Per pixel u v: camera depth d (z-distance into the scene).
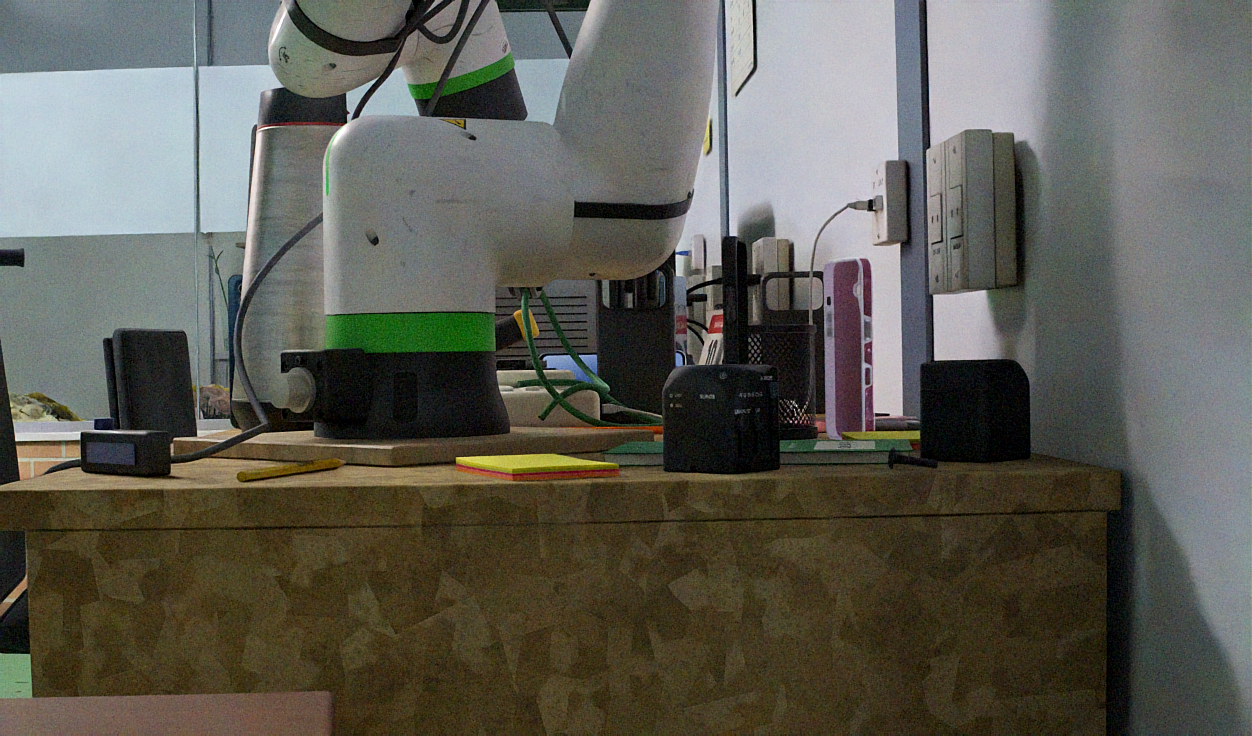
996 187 1.338
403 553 1.076
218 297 9.455
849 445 1.267
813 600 1.085
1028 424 1.218
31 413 5.579
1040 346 1.305
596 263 1.468
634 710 1.082
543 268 1.442
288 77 1.583
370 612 1.076
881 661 1.087
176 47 9.427
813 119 2.413
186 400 4.198
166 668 1.072
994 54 1.419
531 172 1.409
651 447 1.285
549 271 1.448
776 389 1.153
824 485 1.085
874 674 1.087
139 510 1.071
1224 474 0.939
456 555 1.077
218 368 9.461
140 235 9.435
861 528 1.085
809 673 1.085
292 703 0.658
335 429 1.376
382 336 1.367
